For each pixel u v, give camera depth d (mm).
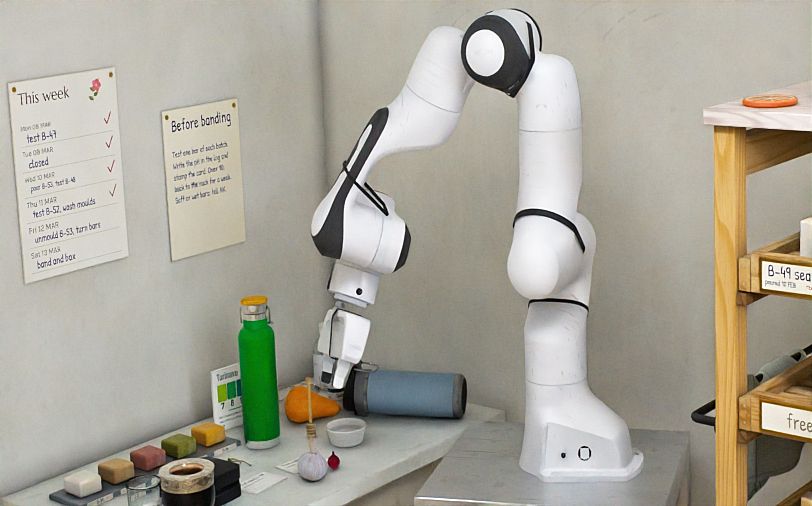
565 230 2526
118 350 2987
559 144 2525
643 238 2861
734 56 2670
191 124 3080
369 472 2809
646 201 2844
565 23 2903
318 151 3377
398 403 3064
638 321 2899
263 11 3213
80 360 2917
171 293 3081
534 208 2532
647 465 2640
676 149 2781
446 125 2611
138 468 2857
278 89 3266
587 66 2885
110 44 2910
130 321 3005
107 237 2938
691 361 2833
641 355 2907
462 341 3210
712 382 2809
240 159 3192
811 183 2609
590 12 2860
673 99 2769
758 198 2683
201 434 2960
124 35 2934
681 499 2783
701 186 2758
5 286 2771
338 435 2933
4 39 2725
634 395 2933
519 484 2588
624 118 2847
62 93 2829
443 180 3174
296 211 3339
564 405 2600
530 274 2497
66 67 2835
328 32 3330
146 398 3053
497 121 3053
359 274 2762
